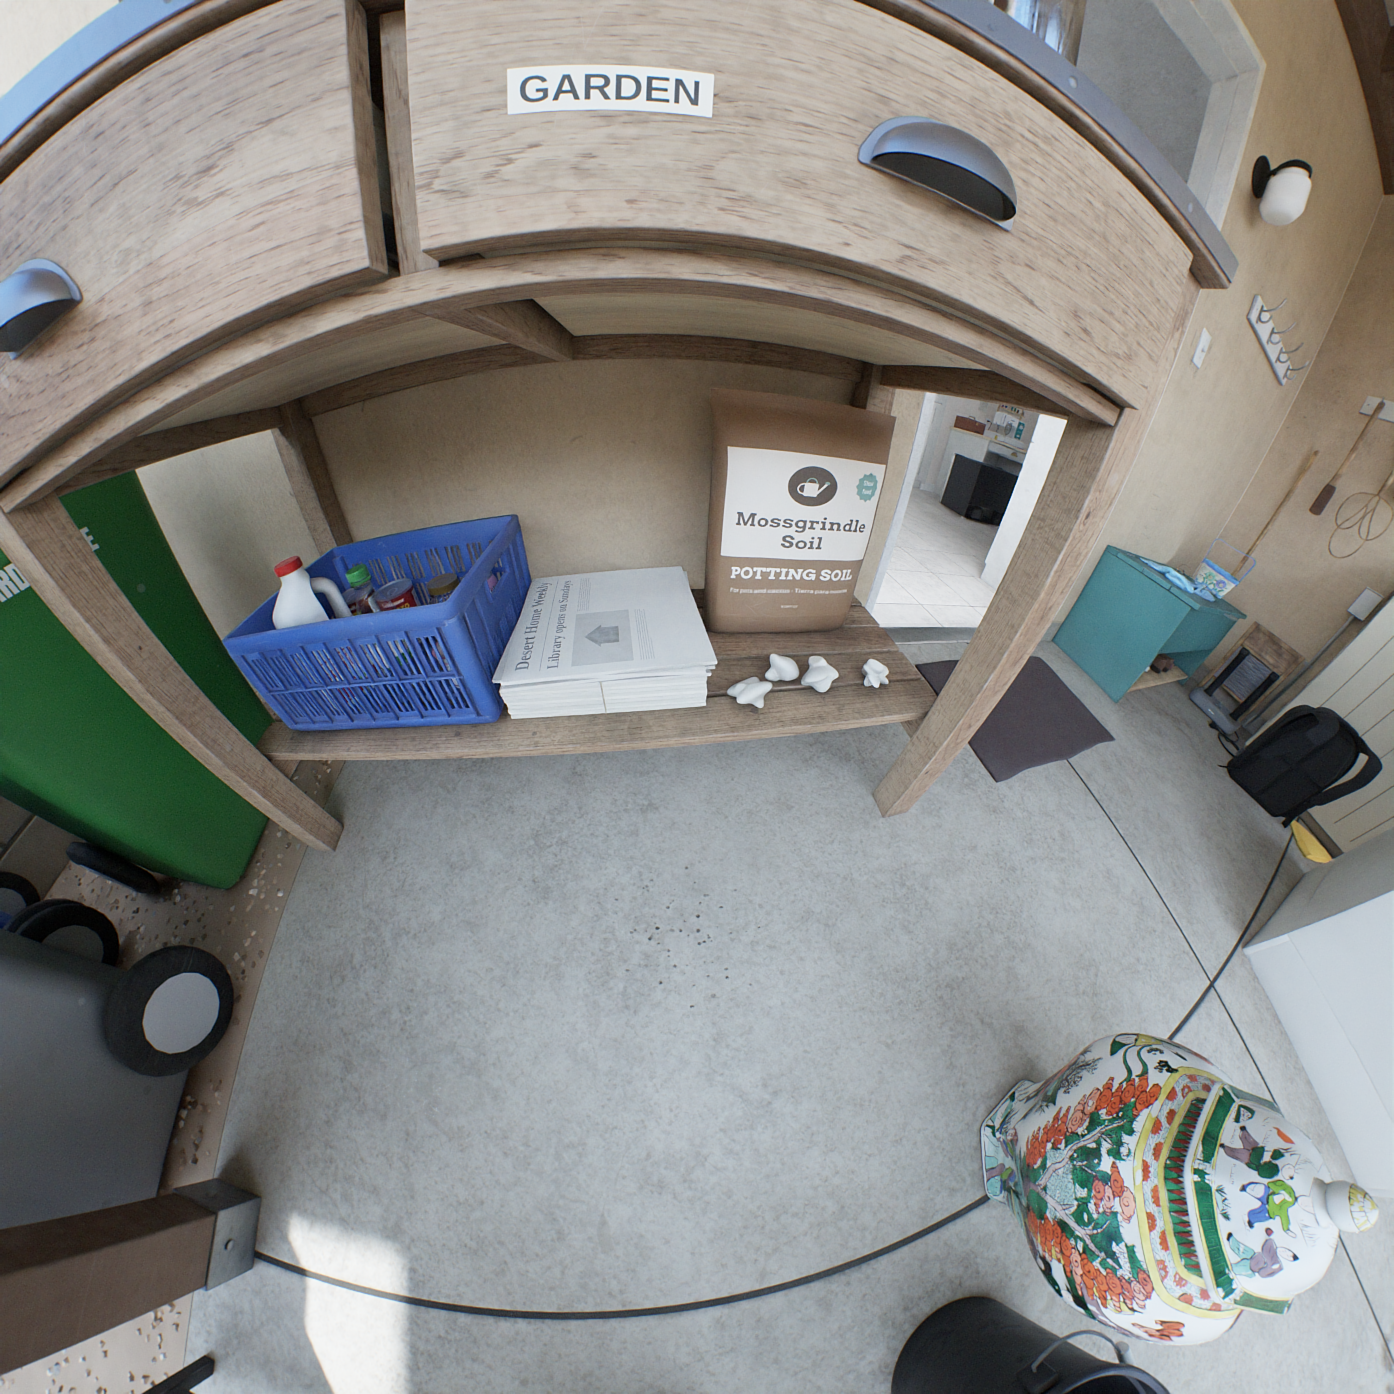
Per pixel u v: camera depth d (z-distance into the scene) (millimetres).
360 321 108
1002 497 2411
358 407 445
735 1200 216
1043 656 1118
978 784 706
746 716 524
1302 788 410
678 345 487
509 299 138
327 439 461
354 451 496
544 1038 361
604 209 91
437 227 80
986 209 85
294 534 557
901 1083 315
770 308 258
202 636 362
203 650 365
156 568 260
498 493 638
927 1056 338
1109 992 338
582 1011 397
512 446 582
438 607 347
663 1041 376
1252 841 464
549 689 470
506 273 113
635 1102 310
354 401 417
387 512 599
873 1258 143
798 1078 337
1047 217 80
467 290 114
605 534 744
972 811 656
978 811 655
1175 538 899
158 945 247
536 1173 222
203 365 81
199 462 368
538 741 471
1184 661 1047
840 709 541
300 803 442
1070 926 445
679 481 690
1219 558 919
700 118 64
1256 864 413
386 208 80
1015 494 1283
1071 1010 336
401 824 573
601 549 766
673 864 583
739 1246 170
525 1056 337
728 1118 298
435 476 581
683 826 637
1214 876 432
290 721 409
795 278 134
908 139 60
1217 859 460
